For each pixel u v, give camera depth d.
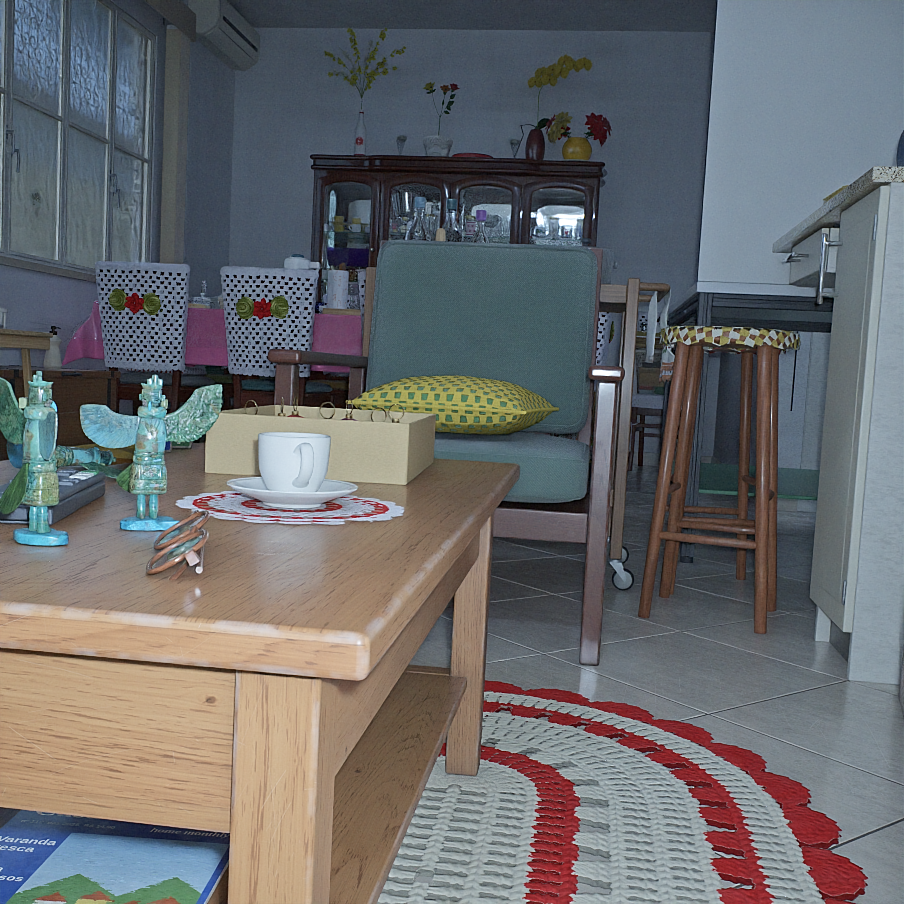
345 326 4.722
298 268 4.776
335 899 0.817
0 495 0.739
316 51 7.194
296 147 7.263
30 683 0.562
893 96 3.103
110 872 0.833
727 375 6.537
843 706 1.884
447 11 6.710
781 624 2.513
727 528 2.667
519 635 2.273
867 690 1.994
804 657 2.215
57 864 0.841
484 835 1.263
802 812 1.381
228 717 0.548
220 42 6.613
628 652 2.180
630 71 6.923
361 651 0.490
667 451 2.476
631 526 4.066
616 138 6.968
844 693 1.966
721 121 3.171
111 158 5.577
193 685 0.549
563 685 1.922
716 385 7.000
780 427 4.848
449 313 2.652
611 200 7.002
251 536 0.745
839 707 1.877
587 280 2.635
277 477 0.876
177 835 0.903
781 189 3.163
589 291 2.636
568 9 6.557
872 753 1.646
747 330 2.378
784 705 1.872
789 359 4.820
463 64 7.067
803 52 3.126
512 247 2.674
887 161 3.119
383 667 0.771
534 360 2.600
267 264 7.353
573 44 6.960
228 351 4.707
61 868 0.835
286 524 0.808
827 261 2.541
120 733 0.557
